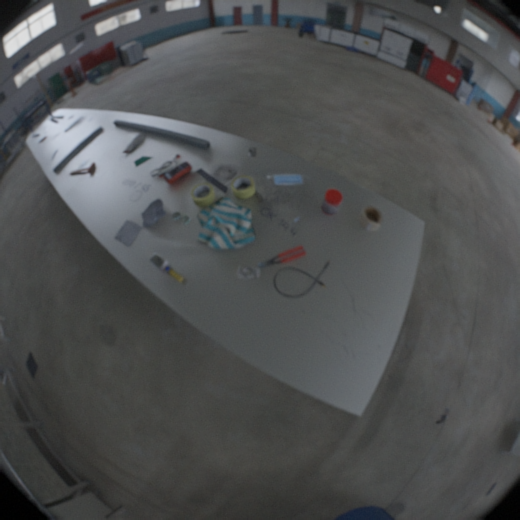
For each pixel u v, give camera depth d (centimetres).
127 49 488.8
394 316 72.4
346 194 98.0
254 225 89.5
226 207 87.9
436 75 481.3
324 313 73.7
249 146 113.1
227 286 78.0
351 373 63.9
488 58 313.7
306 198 96.2
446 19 307.5
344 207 94.4
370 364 64.9
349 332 70.5
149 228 89.0
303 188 98.9
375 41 517.4
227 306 74.7
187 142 114.5
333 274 80.2
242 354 67.4
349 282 78.8
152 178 103.2
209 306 74.6
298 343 69.2
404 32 413.4
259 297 76.3
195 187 92.9
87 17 329.9
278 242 86.1
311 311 74.1
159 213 89.6
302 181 100.7
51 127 178.6
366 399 59.1
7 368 85.4
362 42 553.6
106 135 131.5
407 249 85.3
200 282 78.5
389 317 72.3
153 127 121.8
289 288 77.9
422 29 528.6
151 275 79.2
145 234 87.6
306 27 642.7
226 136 118.1
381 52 548.8
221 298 76.0
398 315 72.5
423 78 545.1
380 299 75.6
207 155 110.0
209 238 86.1
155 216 88.7
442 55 599.1
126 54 527.3
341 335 70.1
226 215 87.7
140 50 544.1
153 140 120.2
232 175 102.5
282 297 76.4
